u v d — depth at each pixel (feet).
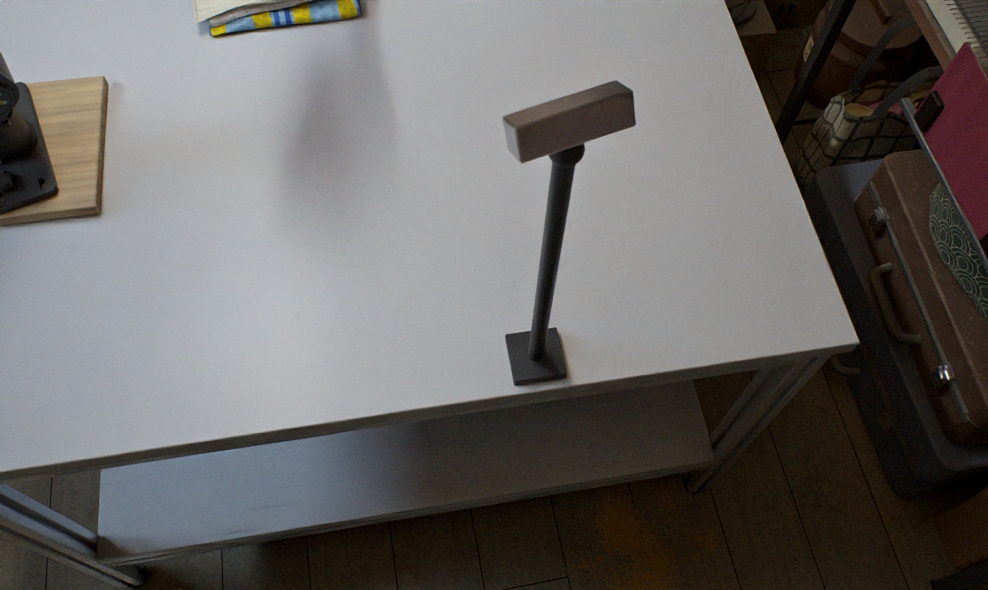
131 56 3.826
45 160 3.437
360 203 3.499
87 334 3.183
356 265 3.362
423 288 3.324
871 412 5.455
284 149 3.614
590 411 4.754
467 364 3.180
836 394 5.675
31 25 3.892
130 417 3.038
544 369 3.138
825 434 5.540
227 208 3.466
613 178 3.603
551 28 3.995
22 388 3.075
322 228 3.437
